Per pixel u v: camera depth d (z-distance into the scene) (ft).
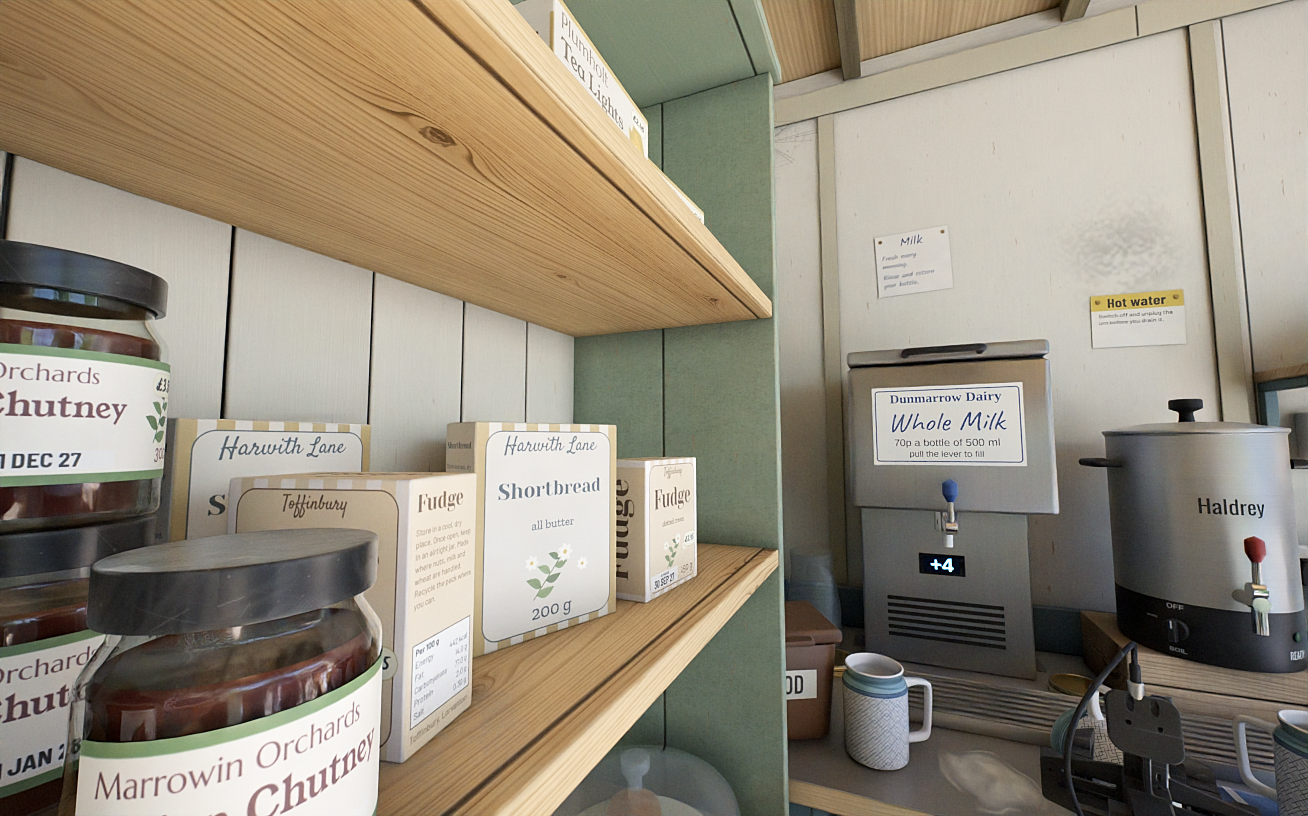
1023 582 3.060
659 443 2.356
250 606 0.425
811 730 2.427
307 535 0.564
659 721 2.265
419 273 1.590
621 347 2.469
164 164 0.964
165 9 0.621
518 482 1.146
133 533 0.683
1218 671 2.499
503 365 2.098
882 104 4.141
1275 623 2.388
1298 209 3.136
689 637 1.183
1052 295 3.602
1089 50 3.601
